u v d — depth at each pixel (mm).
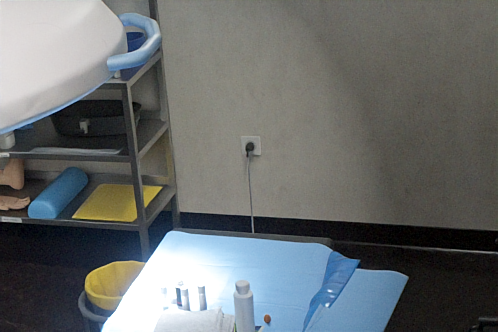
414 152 4215
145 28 1462
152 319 2810
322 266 2866
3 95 1213
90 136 4552
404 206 4345
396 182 4310
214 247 3069
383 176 4322
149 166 4791
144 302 2893
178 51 4450
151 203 4600
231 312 2775
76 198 4774
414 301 4047
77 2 1366
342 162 4371
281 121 4401
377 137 4252
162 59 4452
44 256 4883
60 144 4524
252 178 4591
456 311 3941
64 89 1257
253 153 4520
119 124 4474
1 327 4372
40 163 5052
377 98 4173
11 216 4713
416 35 3988
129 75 4196
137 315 2839
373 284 2663
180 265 3024
